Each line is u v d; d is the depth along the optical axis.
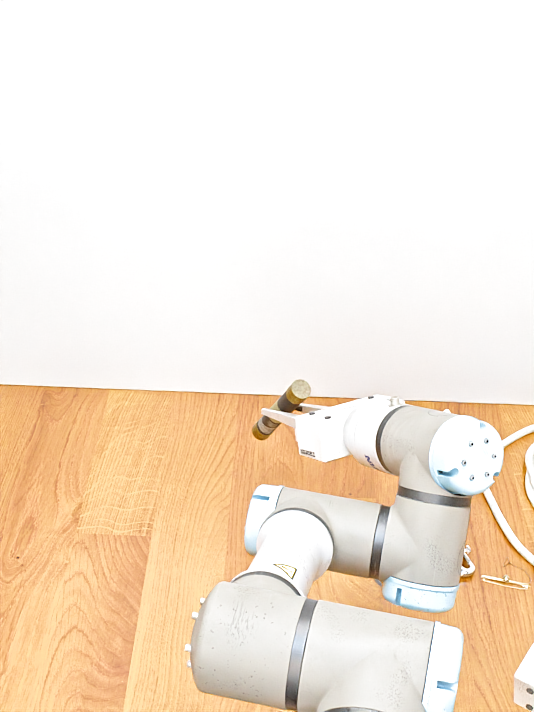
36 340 1.378
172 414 1.377
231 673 0.733
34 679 1.047
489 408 1.403
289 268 1.309
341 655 0.721
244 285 1.324
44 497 1.250
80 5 1.141
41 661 1.064
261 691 0.734
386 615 0.748
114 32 1.156
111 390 1.414
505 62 1.161
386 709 0.694
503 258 1.293
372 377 1.394
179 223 1.280
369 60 1.165
